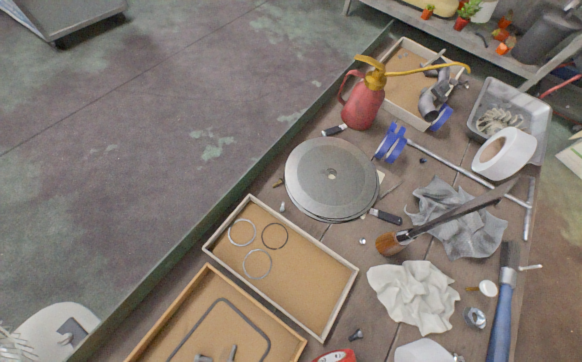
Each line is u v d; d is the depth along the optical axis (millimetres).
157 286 364
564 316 946
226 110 1252
